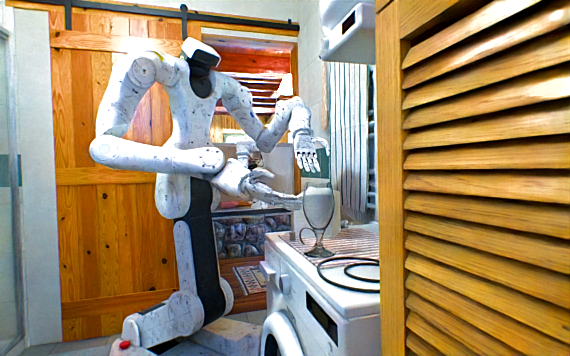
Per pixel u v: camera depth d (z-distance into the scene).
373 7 0.725
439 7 0.327
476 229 0.302
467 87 0.300
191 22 2.114
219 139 8.372
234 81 1.264
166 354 1.273
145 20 2.003
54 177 1.912
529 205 0.255
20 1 1.838
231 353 1.234
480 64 0.297
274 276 0.910
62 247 1.892
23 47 1.856
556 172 0.236
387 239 0.430
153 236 2.038
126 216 1.990
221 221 3.635
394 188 0.411
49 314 1.917
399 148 0.399
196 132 1.117
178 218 1.136
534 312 0.249
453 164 0.319
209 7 2.159
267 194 0.820
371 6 0.724
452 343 0.334
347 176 1.434
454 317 0.333
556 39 0.233
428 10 0.343
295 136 1.150
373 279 0.569
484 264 0.291
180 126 1.116
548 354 0.238
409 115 0.393
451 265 0.326
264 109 7.771
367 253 0.748
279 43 2.317
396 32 0.397
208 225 1.167
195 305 1.057
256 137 1.447
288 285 0.741
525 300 0.258
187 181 1.081
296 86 2.356
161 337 1.144
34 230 1.887
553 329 0.233
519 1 0.251
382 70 0.430
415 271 0.381
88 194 1.927
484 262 0.292
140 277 2.020
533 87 0.245
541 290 0.240
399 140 0.398
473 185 0.299
